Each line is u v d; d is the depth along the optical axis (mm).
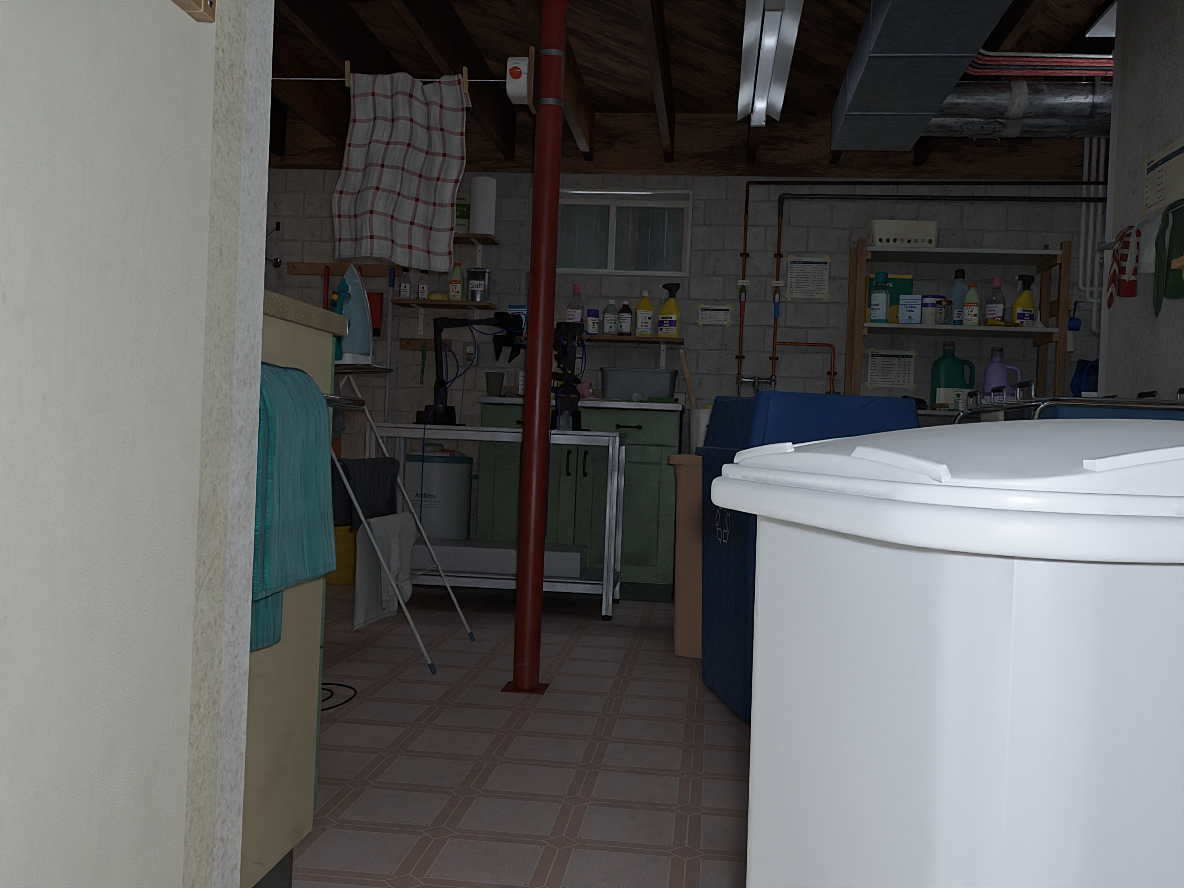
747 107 4337
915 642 581
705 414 4623
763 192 5166
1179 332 2722
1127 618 524
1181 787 534
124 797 852
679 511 3589
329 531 1379
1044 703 522
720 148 5406
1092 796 522
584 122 5073
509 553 4343
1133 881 530
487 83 4828
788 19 3414
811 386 5146
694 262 5205
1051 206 5029
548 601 4658
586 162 5479
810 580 707
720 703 2980
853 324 5083
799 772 716
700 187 5199
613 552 4220
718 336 5194
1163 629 529
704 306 5195
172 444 902
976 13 3010
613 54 4628
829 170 5348
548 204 3013
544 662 3415
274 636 1363
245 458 1044
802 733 713
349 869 1766
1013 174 5253
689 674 3330
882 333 5067
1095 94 3911
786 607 742
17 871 723
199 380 945
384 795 2125
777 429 2735
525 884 1735
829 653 678
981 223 5059
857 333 4818
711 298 5196
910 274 5096
